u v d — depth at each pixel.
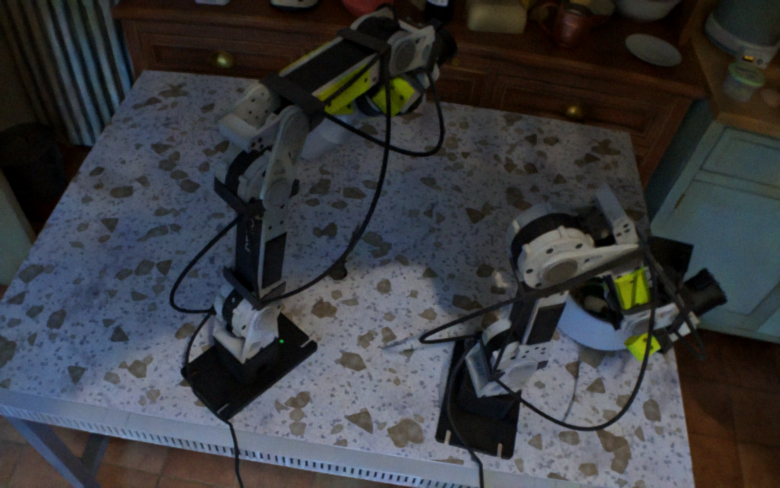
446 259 1.161
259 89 0.664
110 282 1.101
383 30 0.691
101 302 1.076
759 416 1.875
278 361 1.005
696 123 1.403
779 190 1.430
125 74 1.985
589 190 1.292
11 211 1.717
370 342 1.049
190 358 1.018
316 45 1.439
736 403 1.899
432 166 1.309
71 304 1.071
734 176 1.437
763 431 1.845
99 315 1.060
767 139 1.319
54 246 1.146
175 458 1.728
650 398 1.009
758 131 1.289
